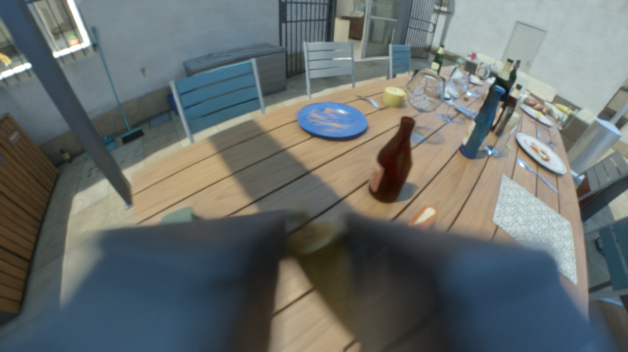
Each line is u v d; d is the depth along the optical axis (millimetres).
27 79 933
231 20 2092
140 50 1611
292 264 98
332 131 564
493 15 4067
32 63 447
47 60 489
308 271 97
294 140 549
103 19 1174
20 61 836
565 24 2738
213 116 868
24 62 864
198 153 501
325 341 235
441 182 462
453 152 556
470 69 2669
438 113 741
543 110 1021
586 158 1554
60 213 1065
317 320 257
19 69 854
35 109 1089
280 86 2543
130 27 1398
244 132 571
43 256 798
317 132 553
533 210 395
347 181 452
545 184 479
